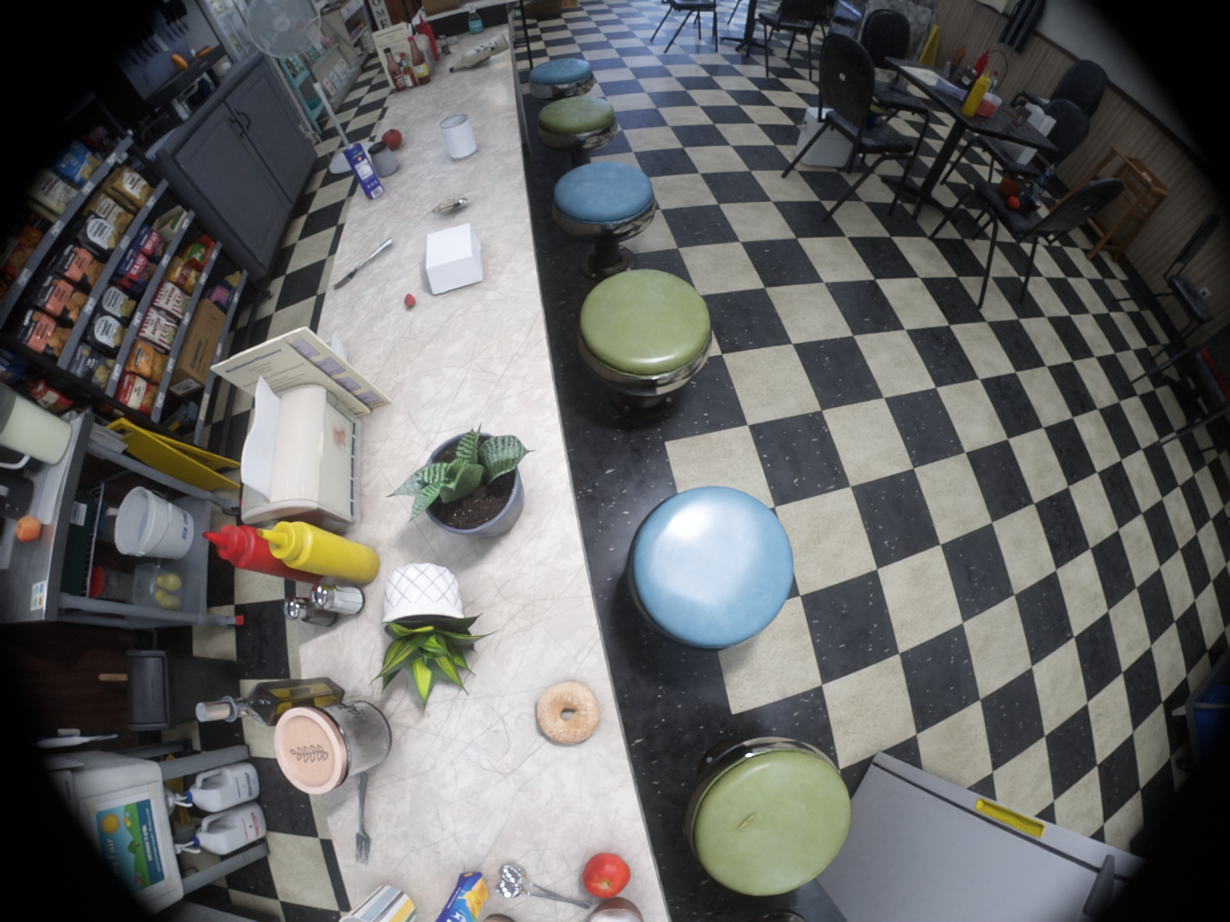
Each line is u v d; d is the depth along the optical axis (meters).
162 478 1.005
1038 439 1.468
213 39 1.269
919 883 0.581
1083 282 1.878
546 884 0.434
